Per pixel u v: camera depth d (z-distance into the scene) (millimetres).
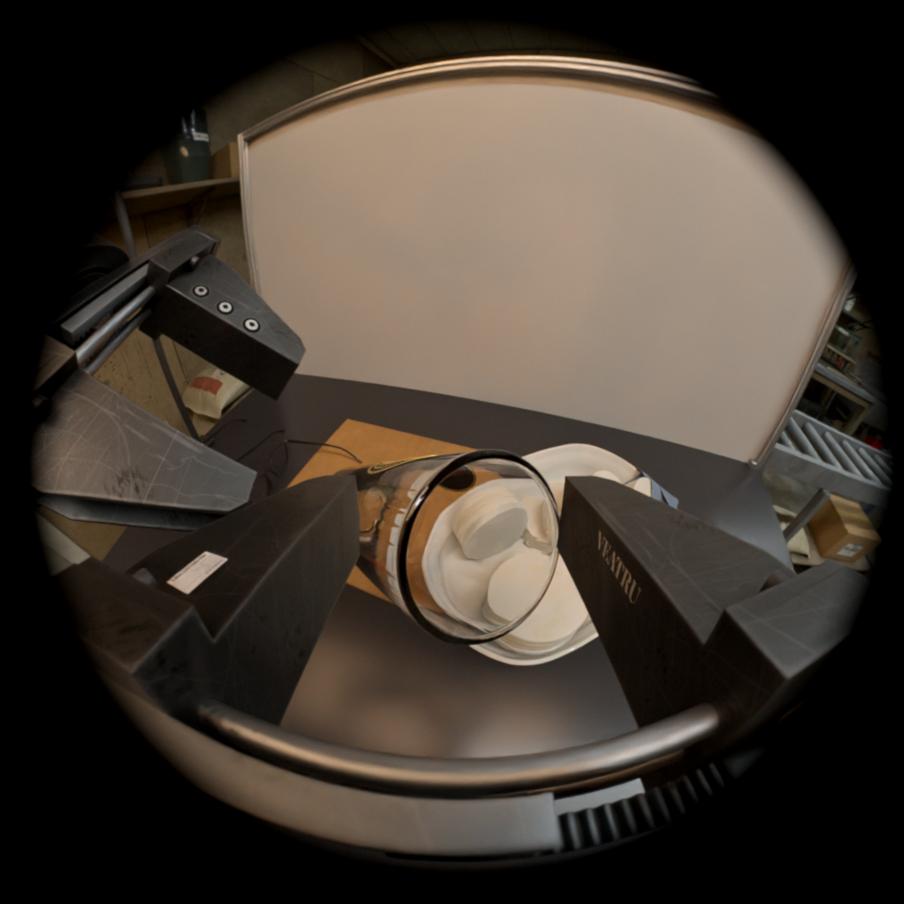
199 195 675
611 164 304
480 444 575
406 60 1226
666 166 268
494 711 252
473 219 440
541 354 573
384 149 368
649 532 58
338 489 83
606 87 207
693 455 564
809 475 506
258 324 100
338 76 954
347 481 90
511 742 221
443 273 521
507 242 454
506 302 527
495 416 639
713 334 422
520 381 623
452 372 654
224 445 557
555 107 259
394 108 303
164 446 57
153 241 650
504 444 577
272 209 474
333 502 76
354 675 277
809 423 667
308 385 729
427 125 325
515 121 295
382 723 235
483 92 264
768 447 479
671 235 347
